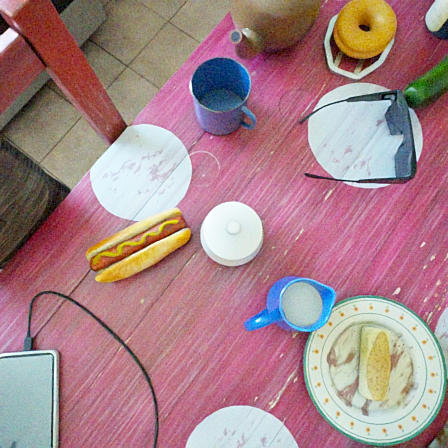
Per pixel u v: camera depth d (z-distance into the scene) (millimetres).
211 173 566
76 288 534
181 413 495
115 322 522
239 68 524
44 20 374
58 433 493
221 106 585
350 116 580
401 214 545
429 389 479
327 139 573
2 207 452
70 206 560
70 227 553
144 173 568
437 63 596
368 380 465
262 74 600
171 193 561
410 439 464
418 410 474
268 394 498
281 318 433
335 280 527
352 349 501
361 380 480
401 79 592
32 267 542
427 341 490
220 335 515
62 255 544
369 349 474
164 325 520
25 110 1416
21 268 542
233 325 519
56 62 417
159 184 564
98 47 1467
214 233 472
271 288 484
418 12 617
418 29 610
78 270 539
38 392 493
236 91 581
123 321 522
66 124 1399
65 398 503
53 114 1409
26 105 1420
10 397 493
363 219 545
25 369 500
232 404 496
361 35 554
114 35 1477
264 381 501
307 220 547
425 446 480
